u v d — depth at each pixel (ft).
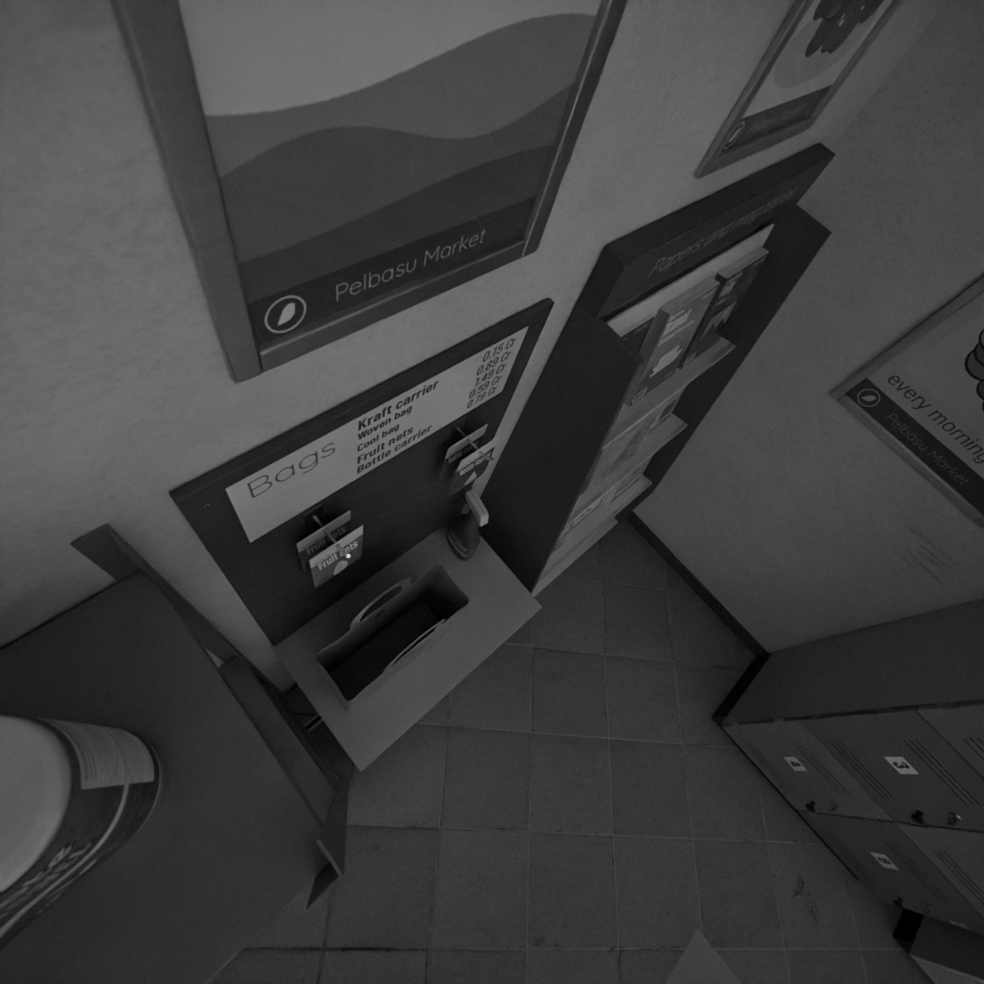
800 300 4.962
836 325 4.849
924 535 5.257
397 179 1.428
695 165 2.701
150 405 1.461
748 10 1.962
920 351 4.470
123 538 1.840
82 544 1.690
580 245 2.509
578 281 2.822
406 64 1.190
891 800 5.356
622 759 6.888
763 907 6.486
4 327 1.050
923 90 3.672
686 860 6.522
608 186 2.259
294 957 5.284
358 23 1.054
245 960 5.191
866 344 4.750
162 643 1.939
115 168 0.970
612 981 5.801
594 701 7.144
